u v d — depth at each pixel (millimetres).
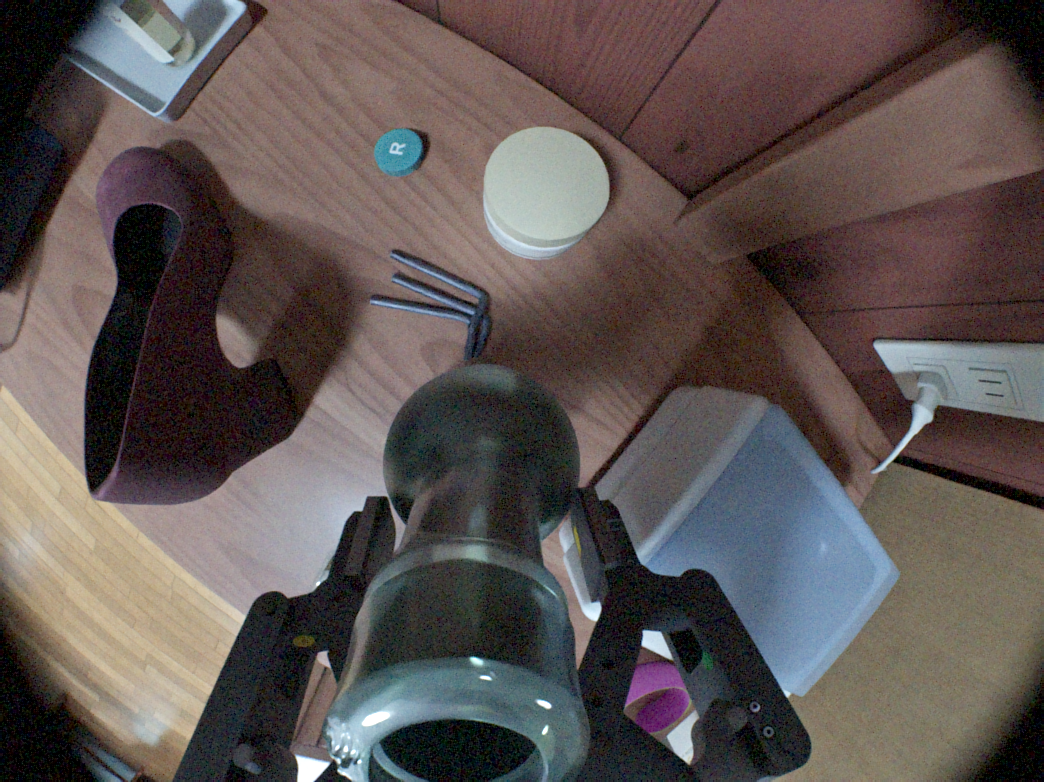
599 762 51
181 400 108
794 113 129
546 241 175
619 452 238
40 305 163
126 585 870
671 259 229
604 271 224
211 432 118
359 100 189
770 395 251
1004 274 103
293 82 179
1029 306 101
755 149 165
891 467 305
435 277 207
